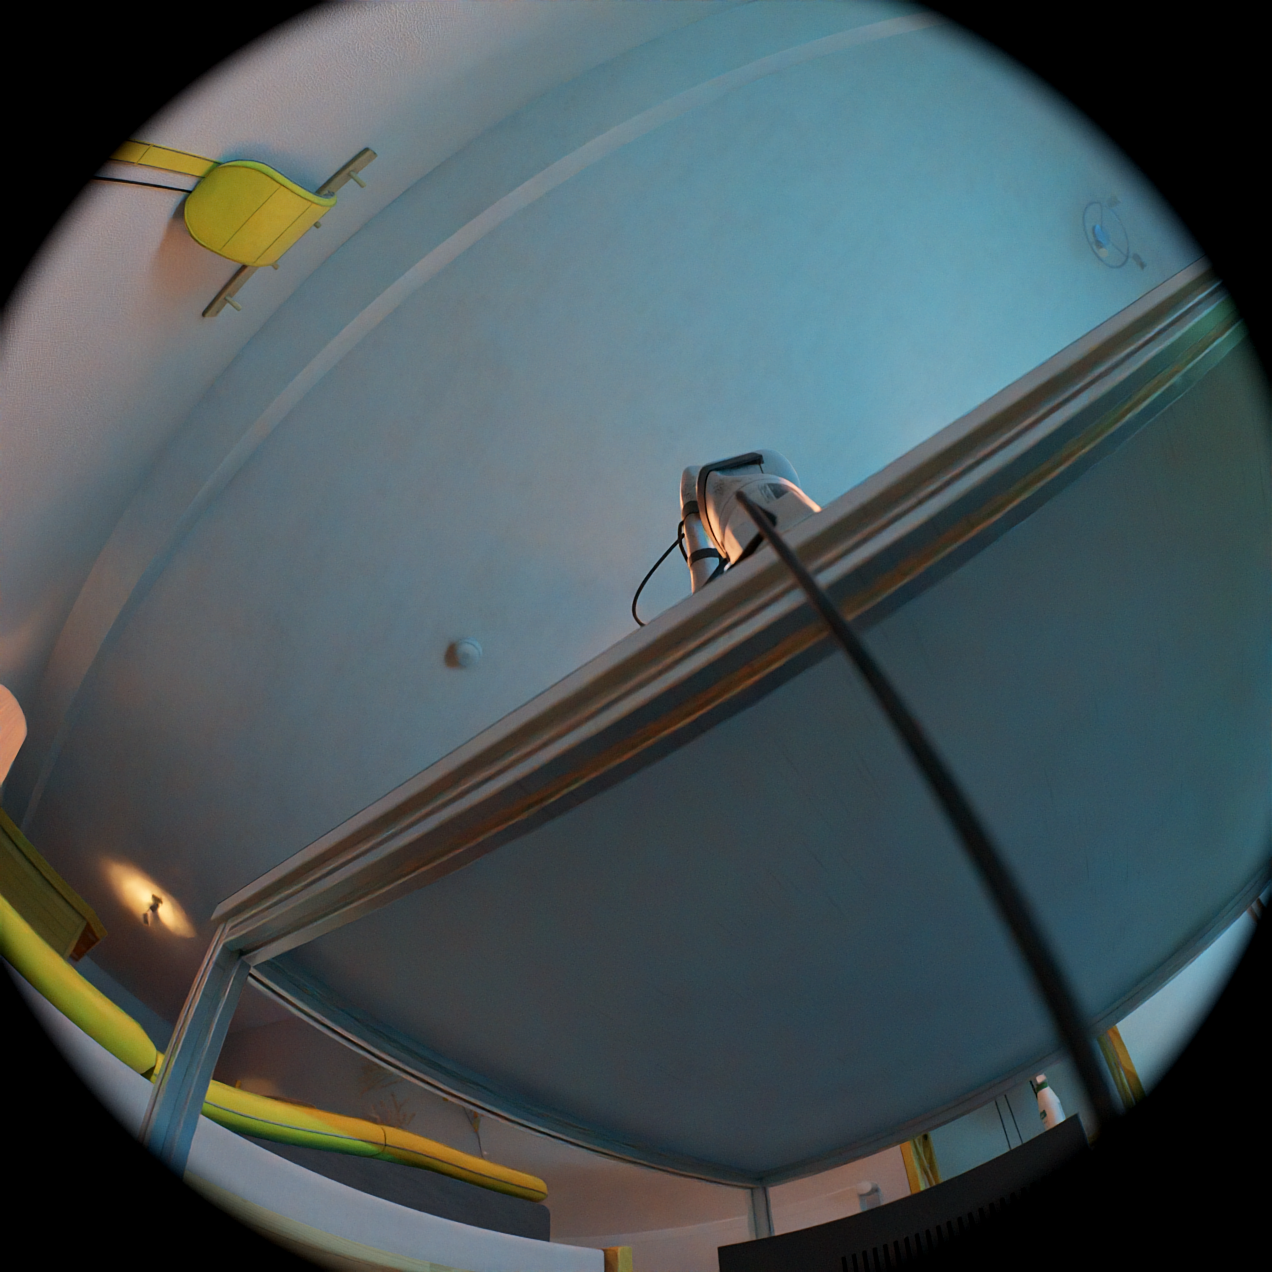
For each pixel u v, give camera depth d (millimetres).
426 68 847
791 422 2048
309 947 559
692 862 495
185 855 2971
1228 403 316
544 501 2160
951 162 1564
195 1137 501
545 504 2164
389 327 1867
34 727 2273
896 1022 660
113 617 2013
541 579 2284
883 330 1893
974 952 597
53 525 1288
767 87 1483
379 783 2684
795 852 495
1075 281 1726
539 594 2309
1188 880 616
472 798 416
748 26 1185
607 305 1870
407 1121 2390
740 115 1546
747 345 1932
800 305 1866
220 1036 426
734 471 644
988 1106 1172
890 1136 910
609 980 571
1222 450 336
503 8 743
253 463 2043
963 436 349
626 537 2223
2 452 768
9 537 1040
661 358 1953
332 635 2361
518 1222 938
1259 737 494
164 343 1142
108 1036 525
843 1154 936
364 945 551
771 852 493
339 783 2687
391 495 2129
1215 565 385
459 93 1048
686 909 522
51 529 1291
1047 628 410
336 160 1008
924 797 476
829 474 2128
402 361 1923
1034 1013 724
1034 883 548
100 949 3712
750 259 1798
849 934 554
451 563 2248
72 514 1377
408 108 982
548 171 1479
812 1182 1300
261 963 535
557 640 2390
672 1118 772
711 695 387
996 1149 1029
